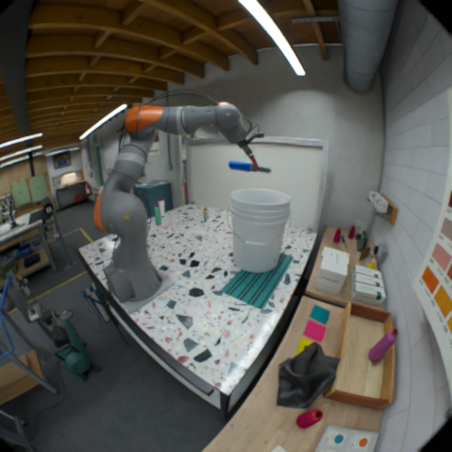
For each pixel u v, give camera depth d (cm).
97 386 85.2
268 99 153.8
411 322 32.7
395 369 27.7
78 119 257.7
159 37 86.9
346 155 130.1
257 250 85.2
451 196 17.3
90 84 134.7
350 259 102.5
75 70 93.1
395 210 74.3
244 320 64.1
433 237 24.9
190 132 73.5
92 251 110.6
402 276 52.8
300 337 58.4
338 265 78.3
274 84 142.9
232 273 91.9
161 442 55.2
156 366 114.6
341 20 33.1
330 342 52.9
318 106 128.1
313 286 84.8
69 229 372.6
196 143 173.2
